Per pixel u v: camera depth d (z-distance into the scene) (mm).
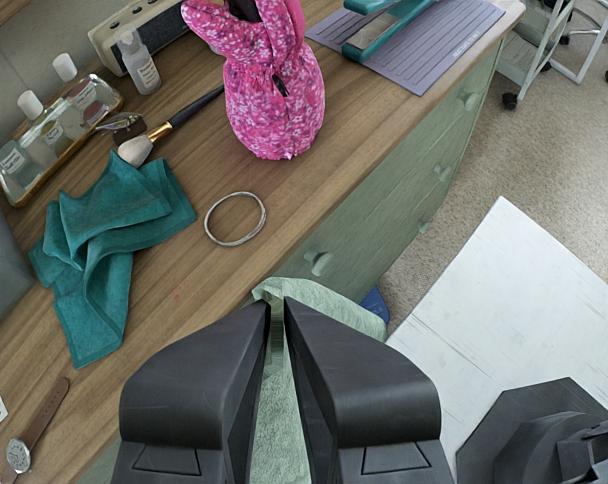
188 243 415
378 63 499
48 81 536
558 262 459
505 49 1465
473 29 526
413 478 62
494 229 481
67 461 326
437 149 734
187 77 513
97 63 549
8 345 376
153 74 484
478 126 1460
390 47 510
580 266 454
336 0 567
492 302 446
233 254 407
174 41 550
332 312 235
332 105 476
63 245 395
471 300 448
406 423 69
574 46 1669
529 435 336
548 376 406
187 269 404
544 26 1112
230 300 389
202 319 383
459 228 1299
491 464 366
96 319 384
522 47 1476
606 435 251
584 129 1448
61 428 340
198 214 427
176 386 70
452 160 921
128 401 66
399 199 735
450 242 1281
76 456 328
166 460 62
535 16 1108
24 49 460
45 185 460
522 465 308
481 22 534
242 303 400
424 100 474
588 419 309
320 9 558
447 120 664
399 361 84
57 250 387
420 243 1286
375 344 95
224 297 390
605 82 1566
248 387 113
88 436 337
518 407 388
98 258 369
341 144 453
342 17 542
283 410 170
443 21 535
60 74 434
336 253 625
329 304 227
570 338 420
